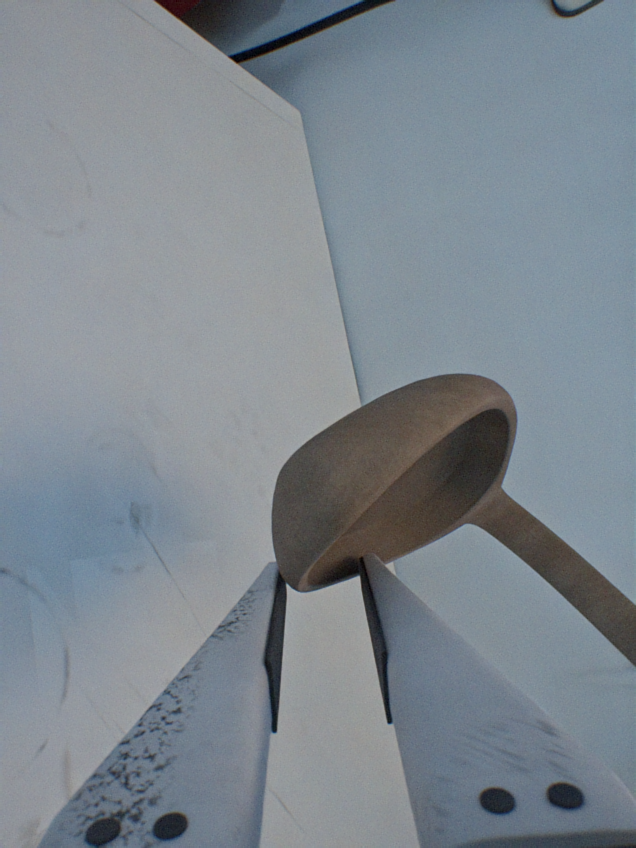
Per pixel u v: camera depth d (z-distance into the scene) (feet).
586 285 1.214
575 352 1.219
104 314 0.896
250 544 1.022
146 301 0.969
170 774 0.326
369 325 1.449
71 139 0.928
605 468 1.183
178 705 0.392
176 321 1.012
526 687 1.239
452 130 1.366
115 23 1.074
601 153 1.210
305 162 1.511
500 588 1.273
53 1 0.969
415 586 1.365
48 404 0.787
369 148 1.468
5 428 0.734
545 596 1.228
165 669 0.830
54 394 0.798
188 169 1.136
